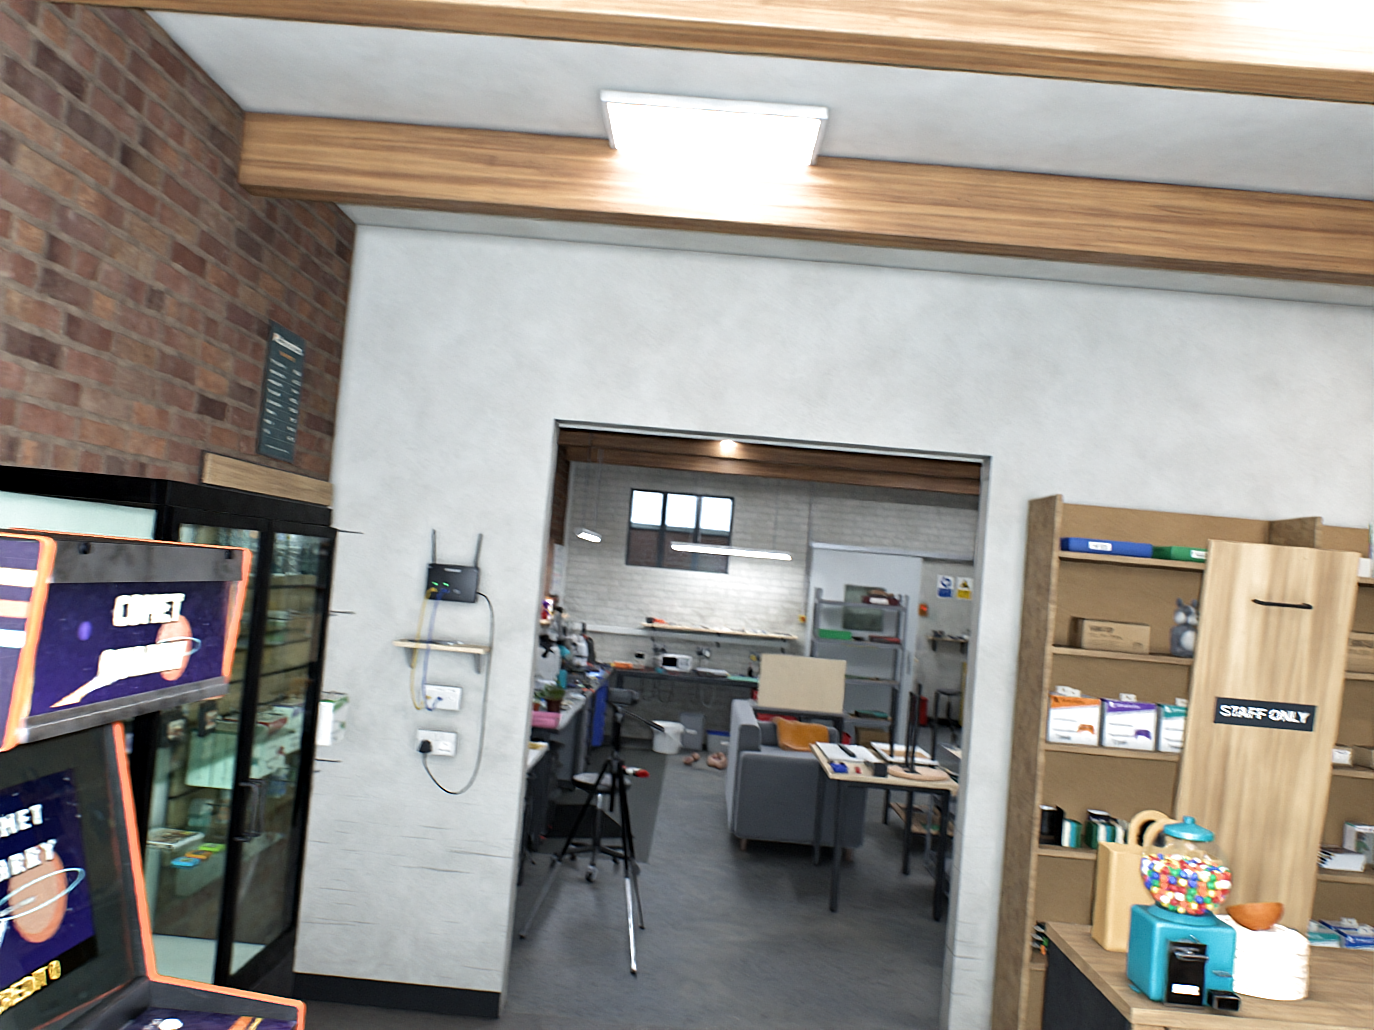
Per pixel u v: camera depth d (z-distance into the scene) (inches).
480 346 175.16
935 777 242.51
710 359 174.39
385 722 172.46
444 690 171.11
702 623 468.54
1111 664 170.42
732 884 255.82
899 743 461.84
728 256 175.16
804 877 267.36
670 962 201.02
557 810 316.20
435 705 171.04
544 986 184.40
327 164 132.35
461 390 174.86
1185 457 172.28
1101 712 162.16
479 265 175.81
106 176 104.90
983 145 124.34
